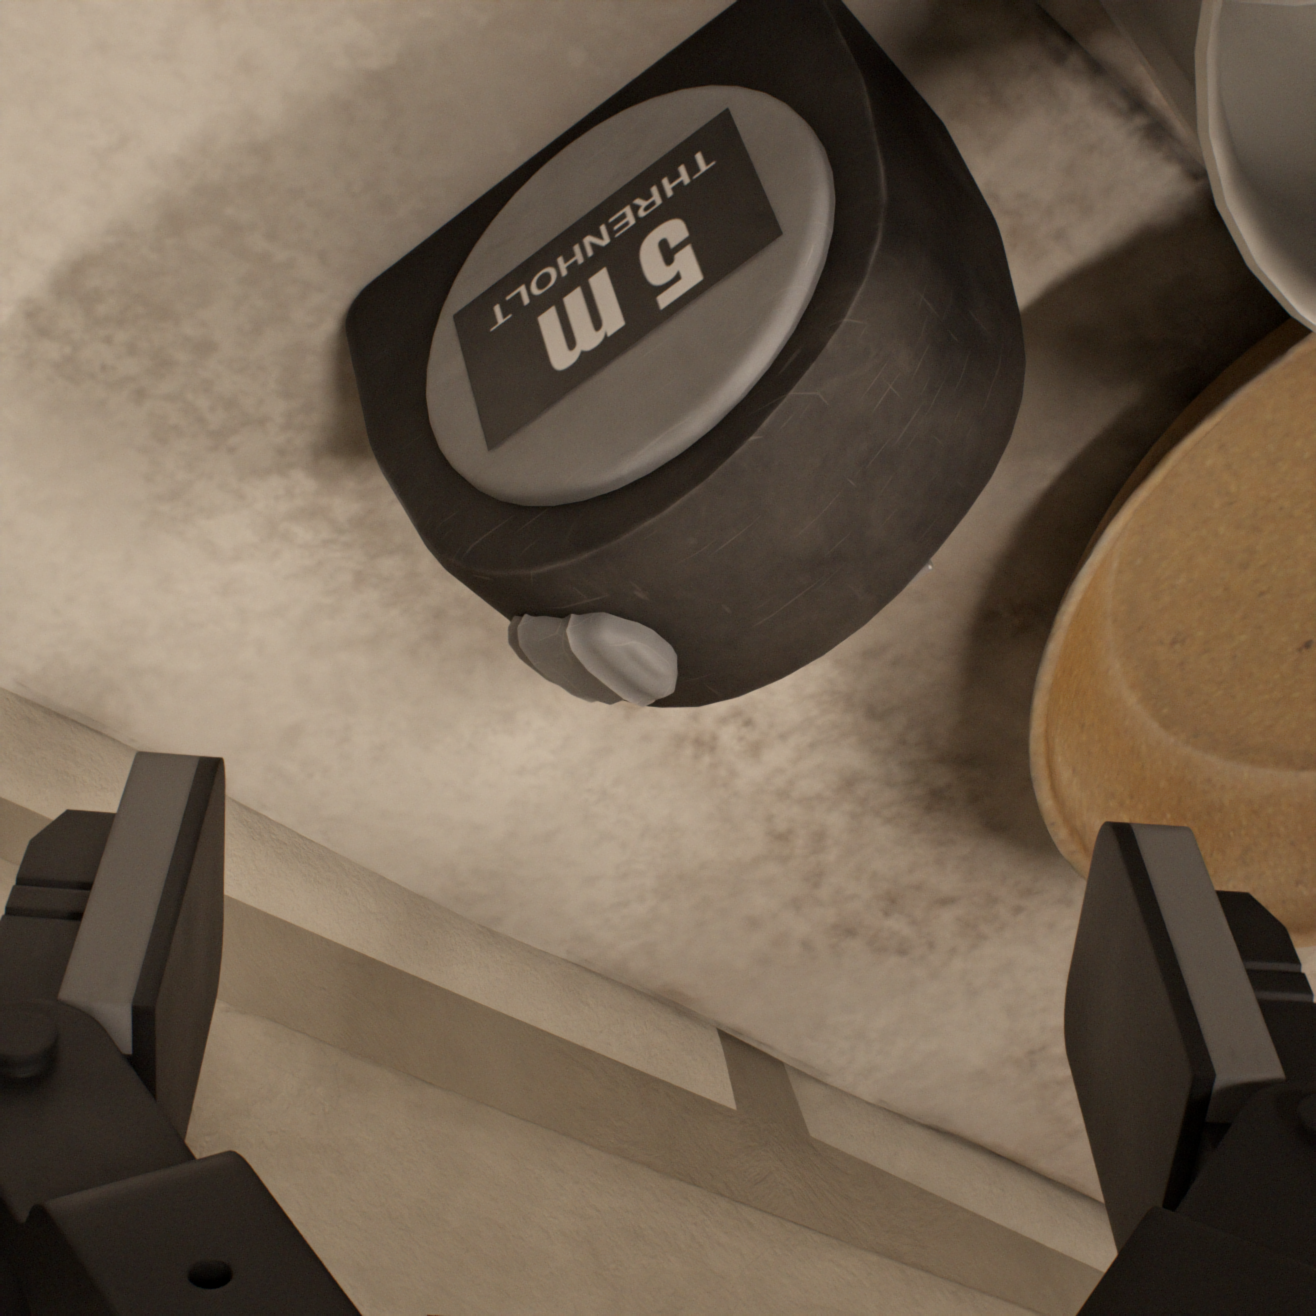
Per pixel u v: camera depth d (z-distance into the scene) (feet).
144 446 1.059
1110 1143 0.646
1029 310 1.128
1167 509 1.214
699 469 0.852
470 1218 1.222
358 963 1.301
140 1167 0.503
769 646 0.908
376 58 0.956
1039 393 1.165
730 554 0.871
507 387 0.914
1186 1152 0.586
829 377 0.850
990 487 1.196
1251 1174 0.538
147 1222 0.464
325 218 1.002
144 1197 0.470
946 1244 1.604
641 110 0.951
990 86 1.037
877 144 0.883
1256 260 0.804
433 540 0.918
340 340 1.046
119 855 0.610
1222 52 0.974
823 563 0.888
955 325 0.887
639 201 0.922
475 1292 1.188
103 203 0.971
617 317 0.896
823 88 0.910
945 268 0.887
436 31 0.954
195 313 1.018
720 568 0.874
